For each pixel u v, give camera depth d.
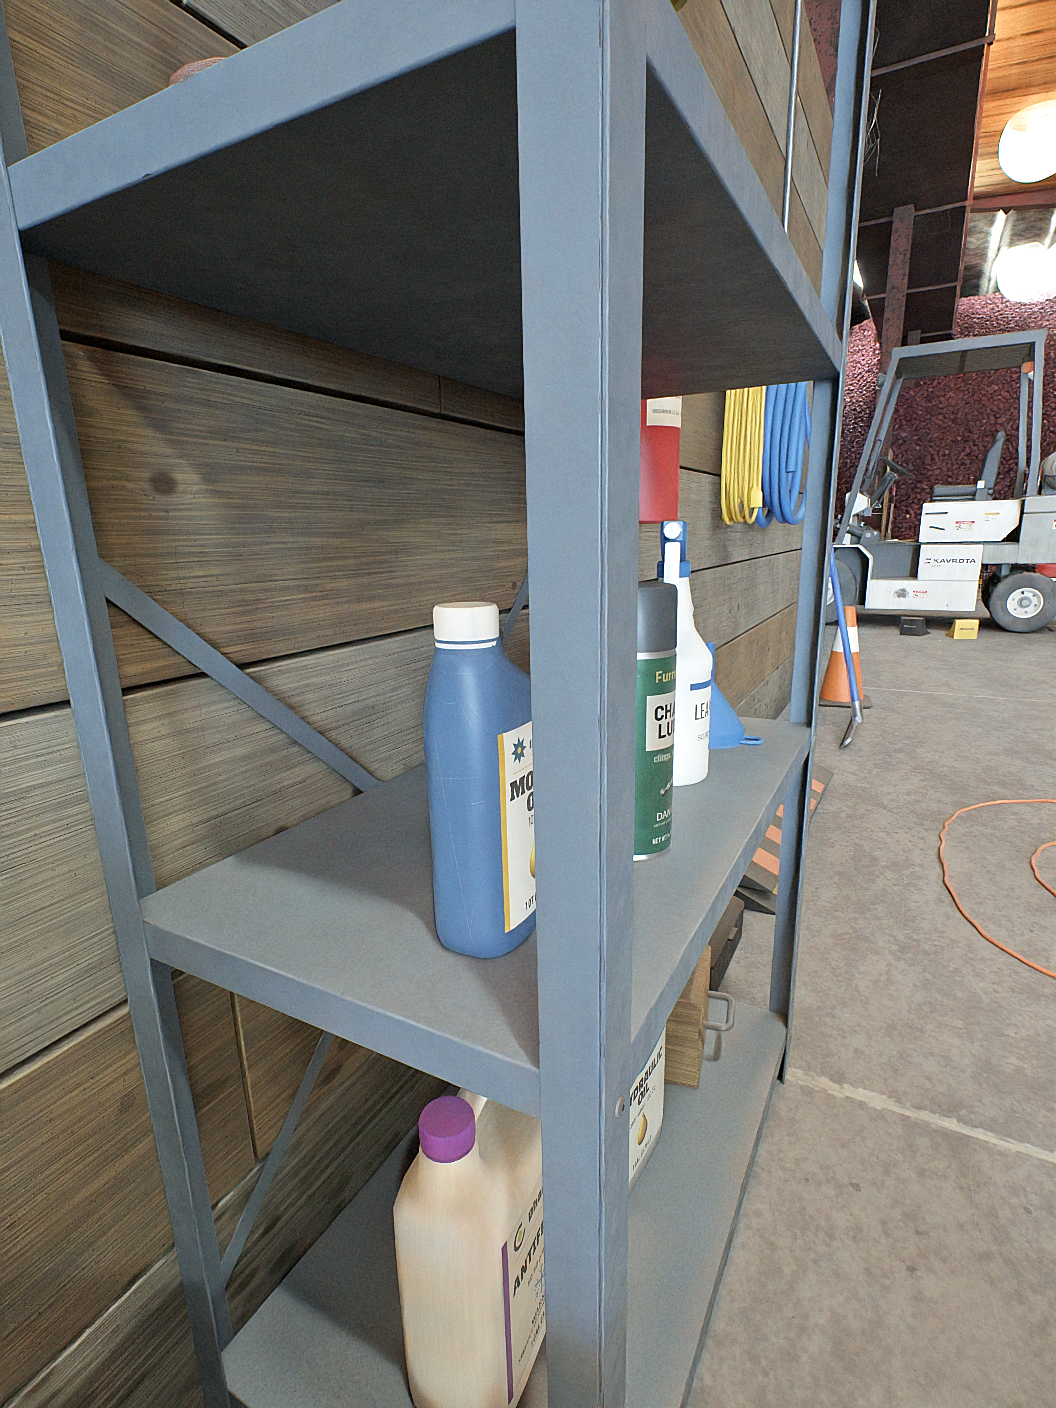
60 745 0.497
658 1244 0.758
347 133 0.316
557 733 0.307
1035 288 14.555
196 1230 0.588
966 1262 0.830
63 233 0.411
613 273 0.256
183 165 0.340
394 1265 0.743
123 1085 0.562
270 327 0.611
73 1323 0.546
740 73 1.727
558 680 0.301
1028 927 1.508
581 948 0.328
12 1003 0.486
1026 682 3.766
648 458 1.125
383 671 0.792
